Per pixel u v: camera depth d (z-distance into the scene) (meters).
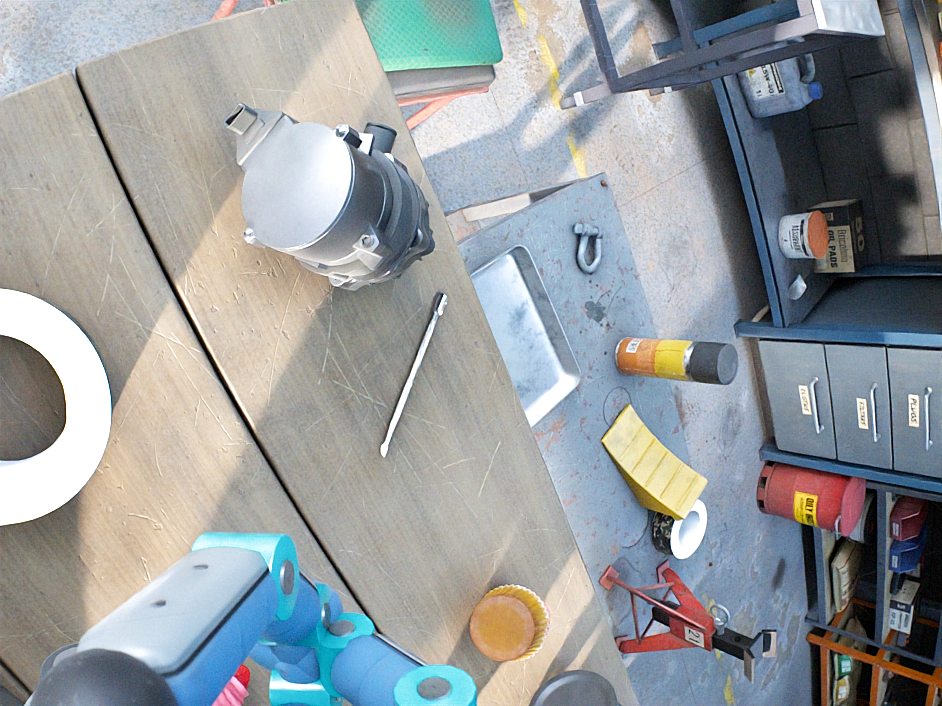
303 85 0.363
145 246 0.316
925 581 2.569
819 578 2.672
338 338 0.391
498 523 0.481
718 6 2.023
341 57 0.376
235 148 0.341
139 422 0.319
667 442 1.068
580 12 1.584
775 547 2.522
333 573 0.398
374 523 0.415
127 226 0.308
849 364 1.812
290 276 0.369
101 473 0.307
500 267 0.811
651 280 1.815
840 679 2.954
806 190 2.023
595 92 1.433
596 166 1.646
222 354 0.347
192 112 0.323
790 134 1.937
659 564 1.089
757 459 2.320
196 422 0.339
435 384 0.438
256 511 0.364
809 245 1.793
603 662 0.581
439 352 0.438
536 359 0.859
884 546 2.256
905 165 1.846
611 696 0.483
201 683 0.056
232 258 0.346
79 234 0.293
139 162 0.309
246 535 0.090
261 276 0.358
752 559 2.388
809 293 2.062
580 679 0.517
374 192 0.290
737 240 2.117
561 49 1.546
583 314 0.915
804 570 2.788
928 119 1.245
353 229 0.285
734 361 0.829
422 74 0.801
